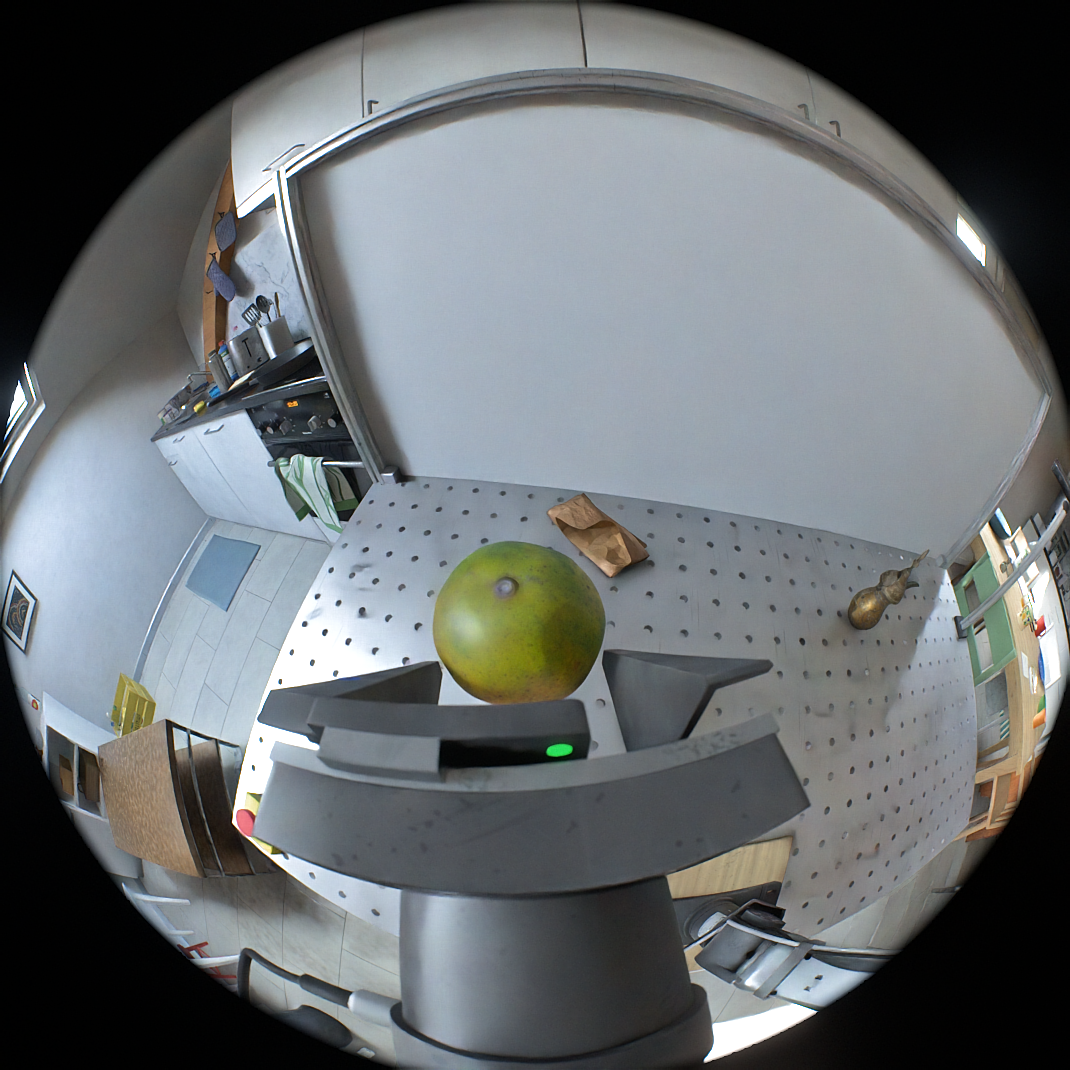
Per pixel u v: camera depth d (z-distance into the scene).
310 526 1.303
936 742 0.187
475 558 0.142
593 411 0.448
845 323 0.223
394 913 0.186
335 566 0.504
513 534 0.527
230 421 0.823
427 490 0.600
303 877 0.190
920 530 0.392
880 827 0.153
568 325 0.353
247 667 1.074
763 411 0.371
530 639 0.119
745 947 0.068
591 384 0.415
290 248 0.236
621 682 0.123
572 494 0.574
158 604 1.169
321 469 0.854
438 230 0.262
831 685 0.330
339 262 0.289
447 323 0.372
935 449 0.259
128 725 0.527
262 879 0.450
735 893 0.170
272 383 0.731
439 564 0.498
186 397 1.063
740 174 0.136
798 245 0.178
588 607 0.135
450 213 0.243
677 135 0.120
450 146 0.162
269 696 0.053
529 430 0.497
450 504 0.574
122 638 0.788
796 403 0.342
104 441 0.573
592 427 0.470
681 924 0.158
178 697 0.897
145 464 0.981
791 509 0.488
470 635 0.123
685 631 0.418
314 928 0.365
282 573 1.397
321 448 0.879
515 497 0.576
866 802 0.196
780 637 0.390
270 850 0.176
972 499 0.255
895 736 0.241
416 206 0.232
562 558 0.147
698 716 0.065
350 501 1.048
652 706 0.089
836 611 0.399
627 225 0.234
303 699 0.054
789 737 0.301
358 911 0.176
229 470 1.084
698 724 0.336
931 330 0.137
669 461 0.486
